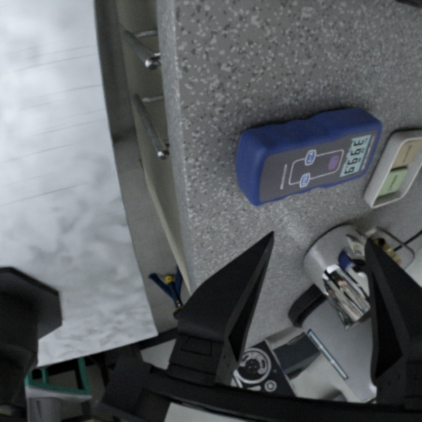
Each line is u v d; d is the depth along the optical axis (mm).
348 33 177
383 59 204
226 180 228
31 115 214
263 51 166
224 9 139
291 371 1354
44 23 171
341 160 214
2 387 260
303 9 154
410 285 107
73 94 219
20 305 329
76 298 395
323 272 340
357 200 339
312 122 204
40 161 244
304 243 352
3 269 299
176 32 139
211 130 192
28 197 262
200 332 105
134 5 428
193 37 144
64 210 291
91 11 181
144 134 748
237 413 90
